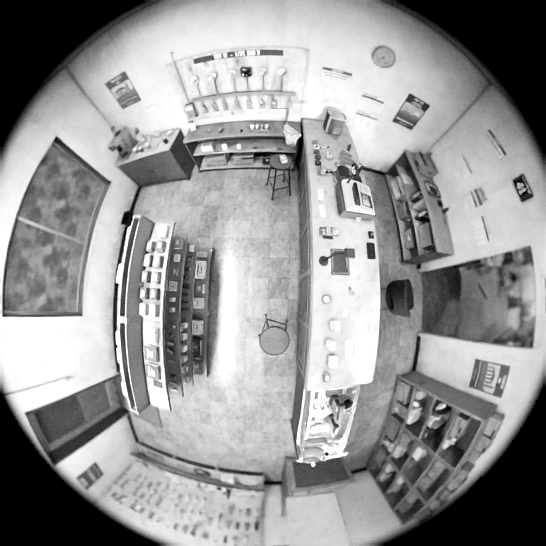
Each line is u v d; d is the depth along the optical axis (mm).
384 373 2190
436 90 661
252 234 2552
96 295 1835
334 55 808
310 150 1755
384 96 1170
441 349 1643
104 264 2030
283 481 1512
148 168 2184
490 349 761
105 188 1862
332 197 1639
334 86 1258
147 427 1894
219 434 1978
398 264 2508
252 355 2259
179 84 1134
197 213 2609
